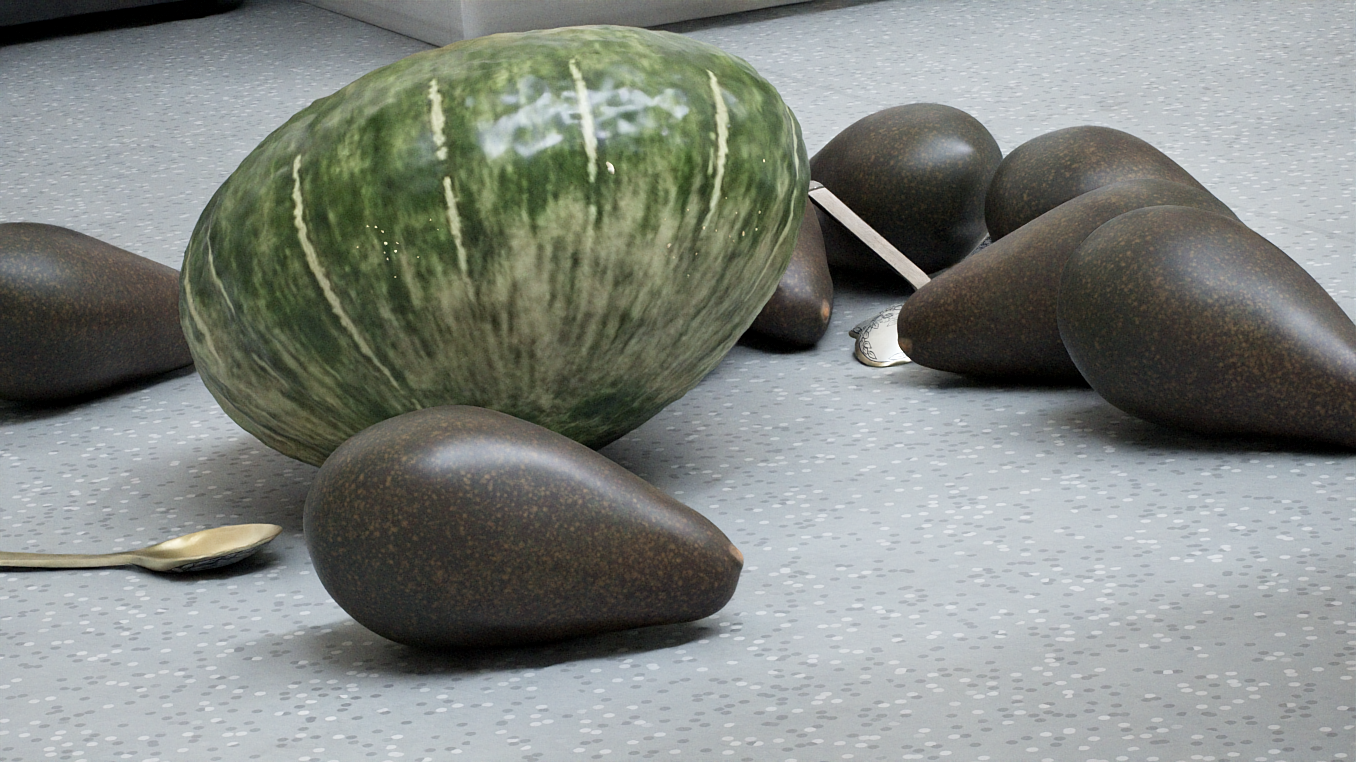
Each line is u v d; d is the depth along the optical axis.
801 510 1.174
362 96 1.150
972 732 0.982
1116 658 1.026
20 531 1.216
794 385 1.311
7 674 1.084
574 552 1.044
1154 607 1.064
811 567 1.120
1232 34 1.854
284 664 1.074
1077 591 1.082
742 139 1.157
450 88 1.139
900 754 0.971
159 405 1.349
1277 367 1.179
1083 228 1.268
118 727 1.035
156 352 1.365
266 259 1.146
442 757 0.994
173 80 1.953
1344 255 1.424
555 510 1.043
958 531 1.142
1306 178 1.549
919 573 1.107
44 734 1.034
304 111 1.175
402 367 1.138
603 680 1.041
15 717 1.049
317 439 1.172
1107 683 1.009
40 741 1.029
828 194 1.400
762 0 2.020
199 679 1.067
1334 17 1.876
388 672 1.061
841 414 1.272
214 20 2.118
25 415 1.350
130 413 1.342
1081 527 1.137
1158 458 1.197
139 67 1.996
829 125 1.721
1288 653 1.020
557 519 1.043
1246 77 1.753
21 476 1.276
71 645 1.104
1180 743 0.964
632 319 1.143
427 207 1.123
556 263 1.127
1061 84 1.770
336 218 1.131
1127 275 1.196
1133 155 1.338
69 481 1.266
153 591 1.146
